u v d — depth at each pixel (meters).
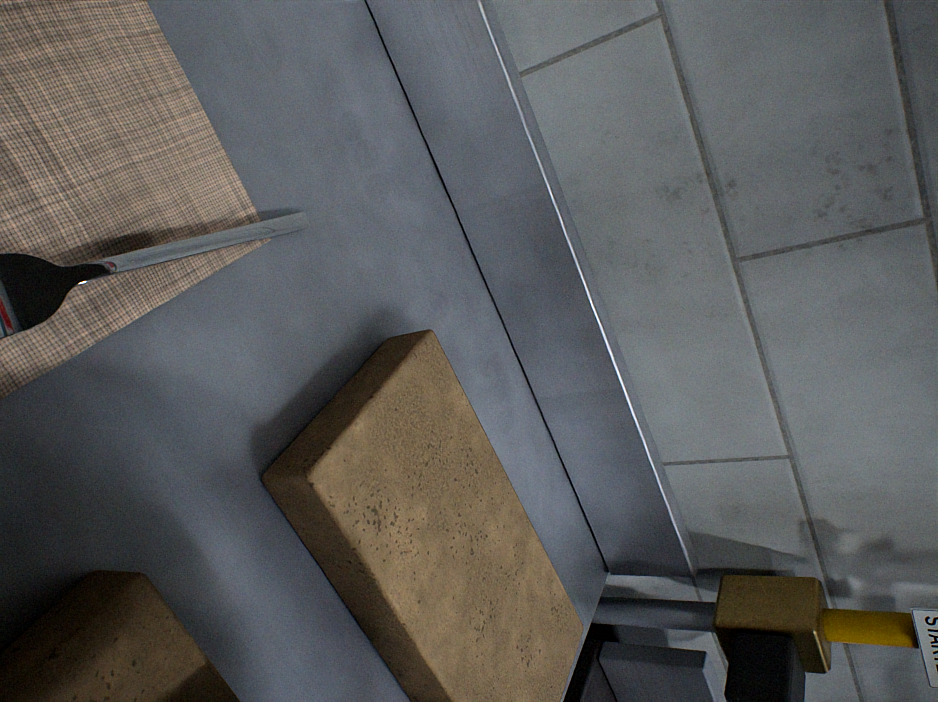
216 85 0.307
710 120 0.391
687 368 0.474
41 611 0.217
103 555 0.235
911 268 0.383
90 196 0.250
